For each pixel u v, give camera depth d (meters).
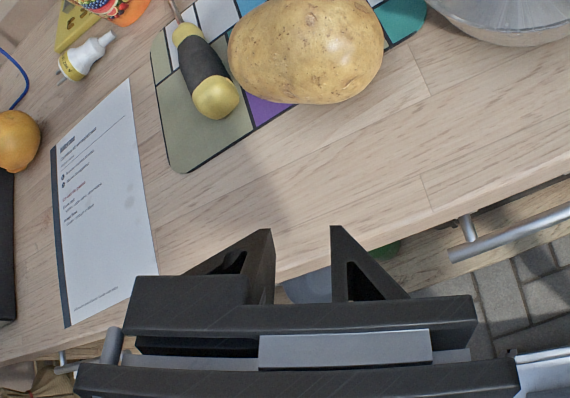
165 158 0.361
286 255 0.281
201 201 0.329
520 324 0.945
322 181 0.278
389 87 0.266
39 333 0.421
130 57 0.424
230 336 0.103
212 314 0.104
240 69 0.258
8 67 0.628
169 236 0.340
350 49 0.219
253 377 0.092
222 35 0.353
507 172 0.219
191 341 0.111
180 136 0.353
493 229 0.847
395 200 0.251
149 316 0.106
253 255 0.136
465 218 0.308
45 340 0.412
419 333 0.097
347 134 0.276
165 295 0.109
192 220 0.330
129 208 0.372
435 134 0.245
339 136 0.278
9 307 0.444
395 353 0.094
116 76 0.430
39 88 0.533
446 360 0.097
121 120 0.406
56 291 0.414
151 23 0.418
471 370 0.086
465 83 0.241
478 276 1.026
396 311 0.099
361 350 0.096
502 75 0.230
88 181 0.416
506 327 0.961
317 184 0.280
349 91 0.239
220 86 0.298
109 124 0.416
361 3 0.223
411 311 0.098
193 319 0.104
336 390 0.088
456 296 0.099
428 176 0.243
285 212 0.288
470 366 0.087
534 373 0.782
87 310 0.379
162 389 0.092
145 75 0.402
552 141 0.209
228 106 0.310
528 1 0.215
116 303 0.359
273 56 0.233
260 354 0.098
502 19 0.222
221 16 0.359
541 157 0.211
